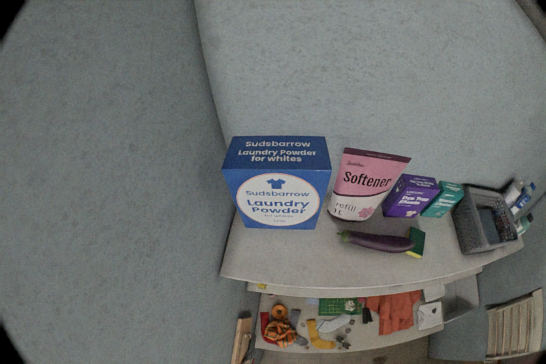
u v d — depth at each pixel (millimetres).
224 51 253
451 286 1130
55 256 55
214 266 389
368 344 774
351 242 425
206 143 331
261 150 330
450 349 744
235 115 360
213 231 387
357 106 310
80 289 72
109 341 79
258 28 220
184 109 243
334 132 366
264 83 300
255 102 333
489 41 101
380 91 276
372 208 430
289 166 302
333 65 257
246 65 274
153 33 132
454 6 97
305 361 1280
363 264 406
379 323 857
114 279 119
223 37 232
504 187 367
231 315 495
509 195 317
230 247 449
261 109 344
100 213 114
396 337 763
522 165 256
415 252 385
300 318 945
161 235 211
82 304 68
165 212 222
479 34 106
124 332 106
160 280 198
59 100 54
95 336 65
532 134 158
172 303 216
